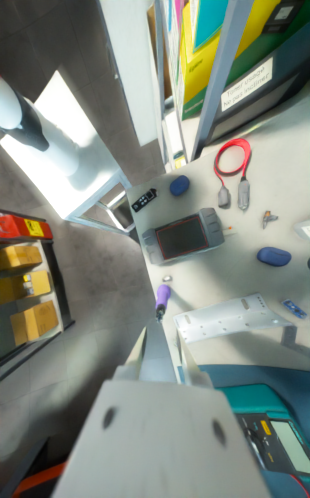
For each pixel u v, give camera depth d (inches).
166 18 16.90
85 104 52.18
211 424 2.92
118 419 2.95
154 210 13.92
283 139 11.88
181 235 12.13
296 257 11.97
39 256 51.54
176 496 2.35
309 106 11.67
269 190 12.07
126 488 2.40
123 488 2.40
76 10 51.04
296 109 11.77
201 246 11.85
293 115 11.80
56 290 58.62
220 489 2.43
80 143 20.21
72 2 51.12
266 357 12.75
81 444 2.77
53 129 17.41
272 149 11.99
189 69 13.32
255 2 12.34
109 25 28.97
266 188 12.10
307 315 11.74
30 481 52.54
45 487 52.35
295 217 11.87
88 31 50.72
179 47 14.79
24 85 55.51
